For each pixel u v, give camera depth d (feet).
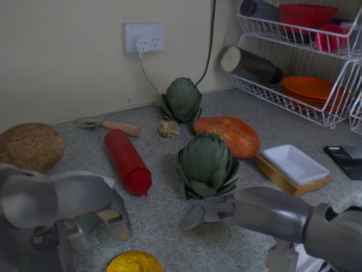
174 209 1.637
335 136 2.585
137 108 2.834
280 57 3.899
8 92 2.138
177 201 1.697
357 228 0.820
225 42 3.186
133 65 2.646
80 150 2.107
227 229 1.531
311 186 1.749
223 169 1.559
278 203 0.964
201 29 2.913
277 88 3.674
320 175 1.754
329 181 1.974
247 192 1.040
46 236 1.414
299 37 2.761
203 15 2.851
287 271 0.983
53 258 0.759
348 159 2.184
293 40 2.825
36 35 2.077
